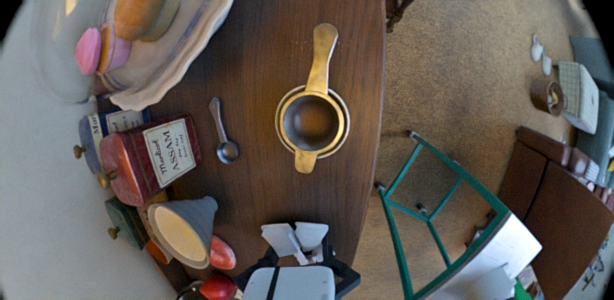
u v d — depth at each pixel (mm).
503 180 907
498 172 902
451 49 714
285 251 254
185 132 224
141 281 317
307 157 190
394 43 799
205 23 96
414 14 690
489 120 801
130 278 285
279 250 257
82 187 190
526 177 619
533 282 1175
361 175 226
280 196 262
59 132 127
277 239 252
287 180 250
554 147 363
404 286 482
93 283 175
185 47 106
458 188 1035
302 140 196
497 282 257
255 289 173
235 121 230
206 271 417
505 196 821
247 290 173
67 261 126
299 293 160
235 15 172
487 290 268
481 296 277
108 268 228
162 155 186
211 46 193
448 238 1208
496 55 608
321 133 198
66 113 136
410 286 471
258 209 281
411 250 1322
